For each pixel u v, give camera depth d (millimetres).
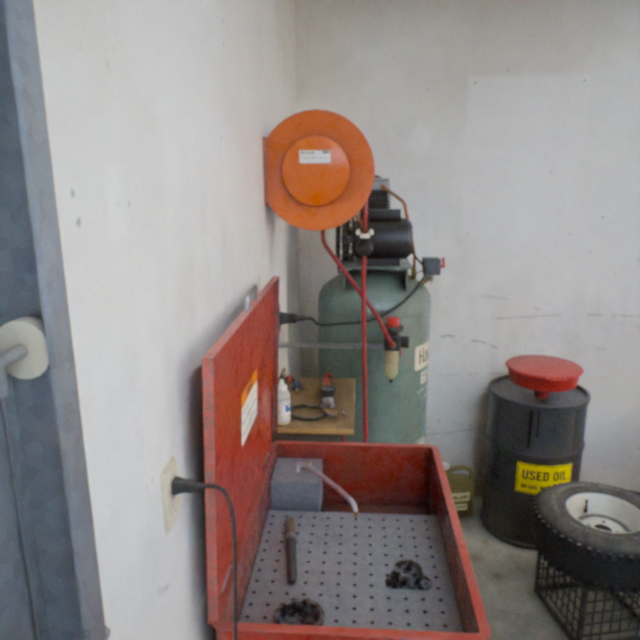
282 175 1865
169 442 973
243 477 1393
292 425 1940
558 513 2223
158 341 914
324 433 1916
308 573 1451
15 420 466
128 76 786
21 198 425
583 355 3029
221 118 1311
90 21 675
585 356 3030
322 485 1900
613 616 2353
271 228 2067
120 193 764
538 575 2466
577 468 2737
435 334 3057
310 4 2712
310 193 1871
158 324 914
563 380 2527
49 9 586
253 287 1370
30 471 480
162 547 943
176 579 1018
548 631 2278
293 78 2686
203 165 1165
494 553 2749
